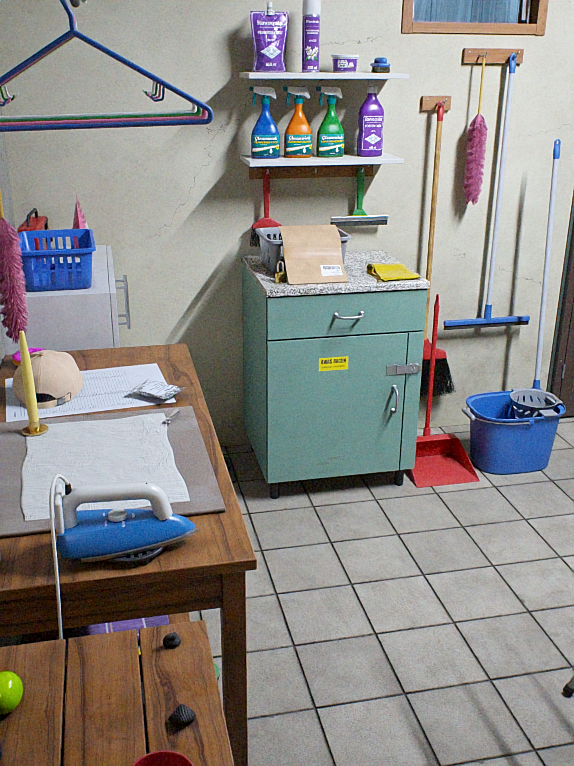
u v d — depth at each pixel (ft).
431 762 6.537
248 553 4.869
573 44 10.718
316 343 9.565
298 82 10.132
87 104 9.695
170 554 4.852
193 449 6.071
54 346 8.265
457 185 11.078
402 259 11.295
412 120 10.618
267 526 9.768
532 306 12.015
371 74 9.614
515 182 11.246
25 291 8.207
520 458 10.936
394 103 10.487
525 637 7.946
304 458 10.095
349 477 10.914
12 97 4.497
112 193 10.129
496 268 11.661
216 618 8.175
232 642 5.075
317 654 7.698
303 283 9.408
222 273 10.807
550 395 11.215
